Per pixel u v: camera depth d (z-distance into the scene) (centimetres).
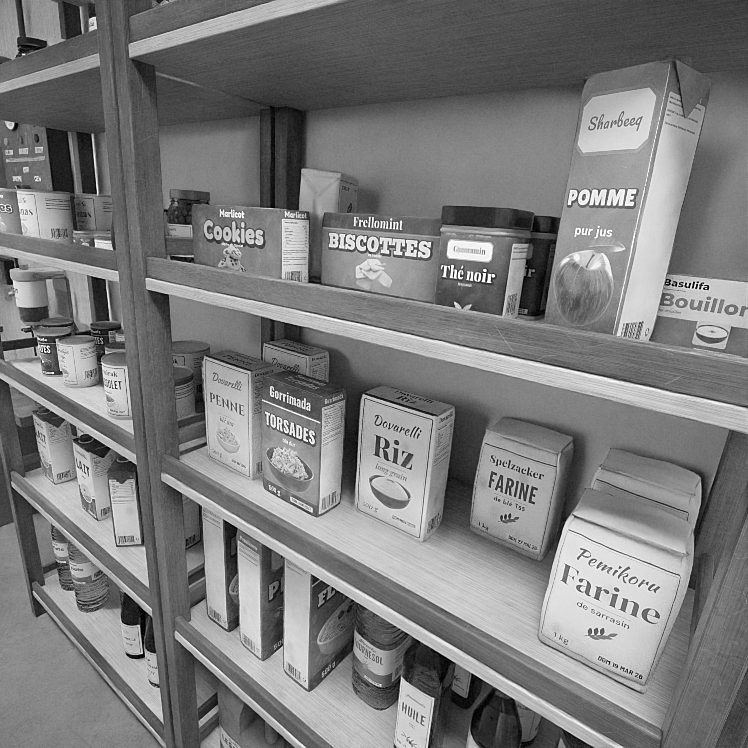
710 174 53.8
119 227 68.4
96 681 126.1
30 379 105.0
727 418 30.5
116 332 118.9
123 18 58.0
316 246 70.4
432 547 63.6
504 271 44.7
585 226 39.3
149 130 63.6
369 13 42.4
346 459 85.5
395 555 61.6
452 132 70.4
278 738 95.6
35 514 191.8
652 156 34.7
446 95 67.5
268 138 84.6
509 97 64.7
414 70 57.4
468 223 44.8
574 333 35.2
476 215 44.2
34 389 104.5
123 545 107.9
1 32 144.9
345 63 56.6
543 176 64.3
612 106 36.3
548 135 62.9
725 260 54.6
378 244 58.6
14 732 112.2
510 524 62.8
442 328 41.6
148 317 69.6
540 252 53.3
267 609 79.8
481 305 46.0
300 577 72.1
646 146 34.8
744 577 31.4
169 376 74.6
